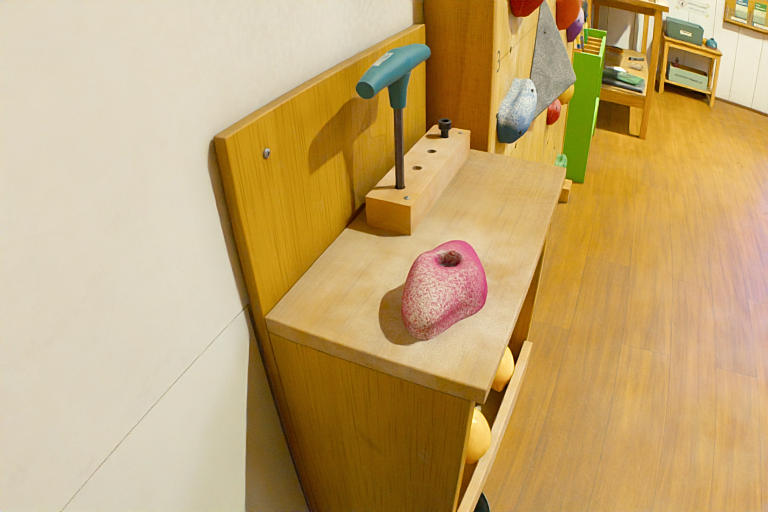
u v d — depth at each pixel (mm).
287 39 386
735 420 1289
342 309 431
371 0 490
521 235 505
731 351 1523
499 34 633
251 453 482
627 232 2138
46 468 251
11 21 178
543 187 580
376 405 427
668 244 2053
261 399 480
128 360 311
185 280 349
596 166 2644
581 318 1733
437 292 387
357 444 481
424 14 615
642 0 2430
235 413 443
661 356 1554
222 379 415
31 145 213
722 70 3539
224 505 453
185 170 325
